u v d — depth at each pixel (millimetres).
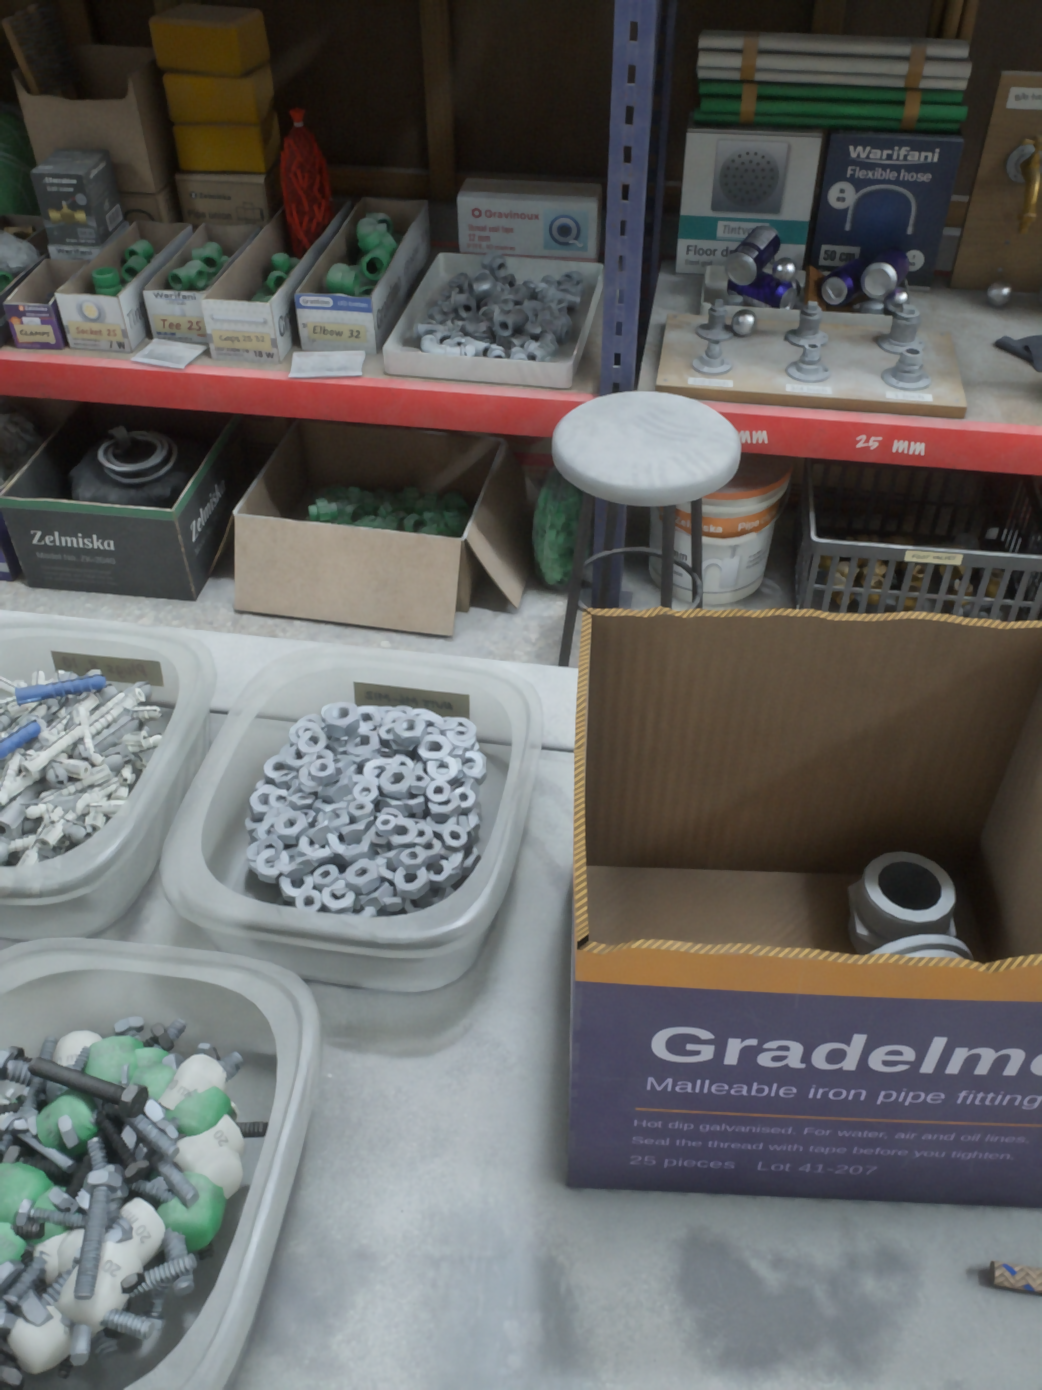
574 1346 490
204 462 2147
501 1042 595
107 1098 498
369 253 2034
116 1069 526
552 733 751
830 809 633
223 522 2262
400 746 668
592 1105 488
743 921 645
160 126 2140
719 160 2053
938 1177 516
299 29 2337
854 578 2152
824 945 633
